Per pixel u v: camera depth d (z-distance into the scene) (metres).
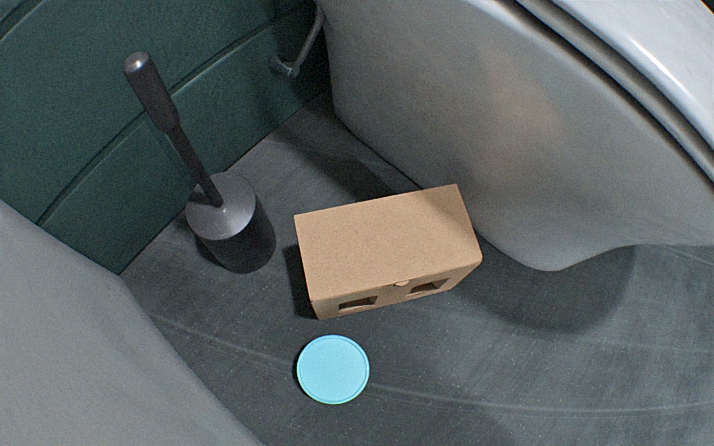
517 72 0.243
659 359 0.480
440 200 0.446
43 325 0.219
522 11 0.211
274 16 0.459
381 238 0.427
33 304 0.224
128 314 0.448
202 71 0.434
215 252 0.480
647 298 0.531
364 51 0.416
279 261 0.567
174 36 0.357
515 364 0.501
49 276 0.292
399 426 0.470
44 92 0.260
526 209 0.430
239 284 0.552
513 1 0.215
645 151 0.192
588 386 0.477
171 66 0.386
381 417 0.476
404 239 0.427
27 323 0.196
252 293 0.547
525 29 0.205
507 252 0.553
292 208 0.601
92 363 0.254
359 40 0.399
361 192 0.613
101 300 0.391
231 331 0.523
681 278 0.542
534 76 0.232
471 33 0.245
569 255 0.459
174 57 0.380
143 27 0.315
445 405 0.481
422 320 0.532
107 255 0.496
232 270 0.549
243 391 0.488
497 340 0.517
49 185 0.332
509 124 0.318
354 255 0.419
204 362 0.503
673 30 0.153
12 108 0.234
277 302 0.542
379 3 0.294
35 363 0.172
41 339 0.201
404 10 0.278
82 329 0.285
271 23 0.466
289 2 0.457
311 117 0.673
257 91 0.548
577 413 0.460
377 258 0.418
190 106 0.457
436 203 0.445
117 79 0.333
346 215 0.438
